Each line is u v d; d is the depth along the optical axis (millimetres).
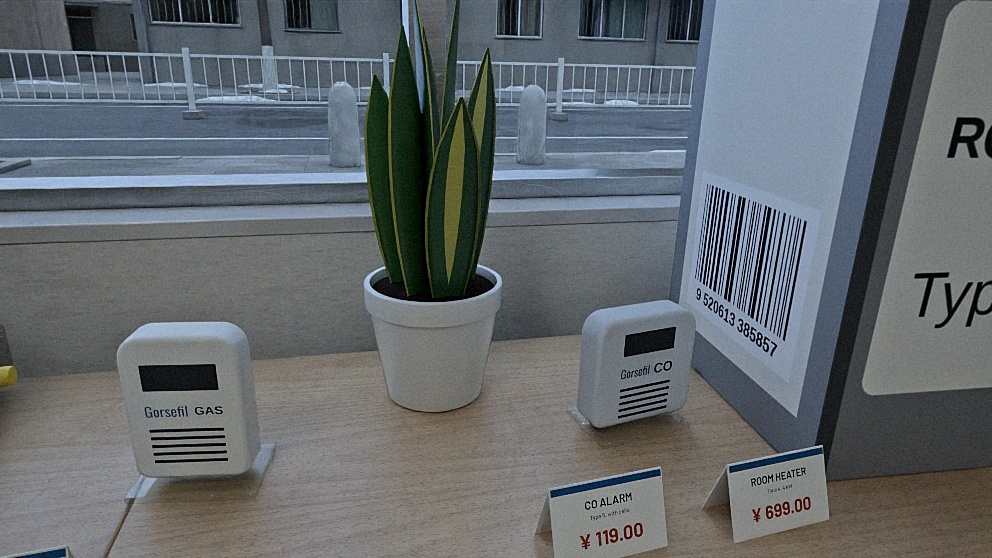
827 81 492
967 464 553
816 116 506
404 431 594
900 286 482
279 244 770
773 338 573
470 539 460
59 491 501
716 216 669
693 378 709
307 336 815
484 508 493
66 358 754
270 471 531
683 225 746
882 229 463
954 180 459
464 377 619
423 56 549
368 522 475
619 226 869
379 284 641
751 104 597
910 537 473
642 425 613
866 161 454
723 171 652
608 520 444
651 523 454
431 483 521
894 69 427
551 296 879
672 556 449
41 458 541
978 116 446
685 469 547
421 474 532
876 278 476
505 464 548
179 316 770
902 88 430
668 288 919
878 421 521
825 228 500
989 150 456
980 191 466
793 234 540
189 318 773
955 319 500
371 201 613
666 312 574
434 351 591
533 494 510
